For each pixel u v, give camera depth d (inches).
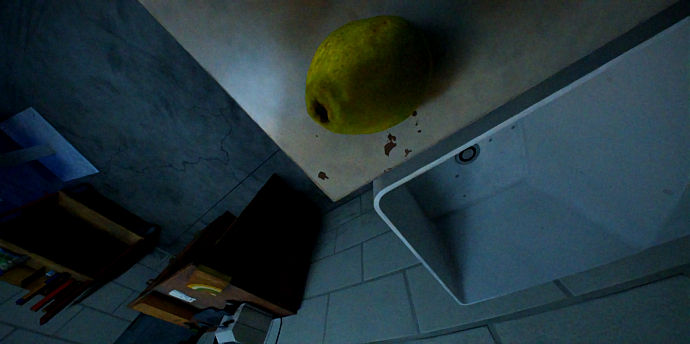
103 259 58.14
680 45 6.37
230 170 48.89
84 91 36.94
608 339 11.18
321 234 49.47
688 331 9.27
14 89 36.42
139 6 28.66
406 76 2.42
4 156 37.33
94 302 51.67
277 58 4.59
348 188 6.97
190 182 51.79
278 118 5.50
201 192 53.93
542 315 14.33
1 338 36.06
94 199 57.93
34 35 30.46
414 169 8.55
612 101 9.86
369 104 2.52
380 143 5.91
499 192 23.76
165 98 38.01
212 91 37.23
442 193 24.44
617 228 13.76
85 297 50.63
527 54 4.33
